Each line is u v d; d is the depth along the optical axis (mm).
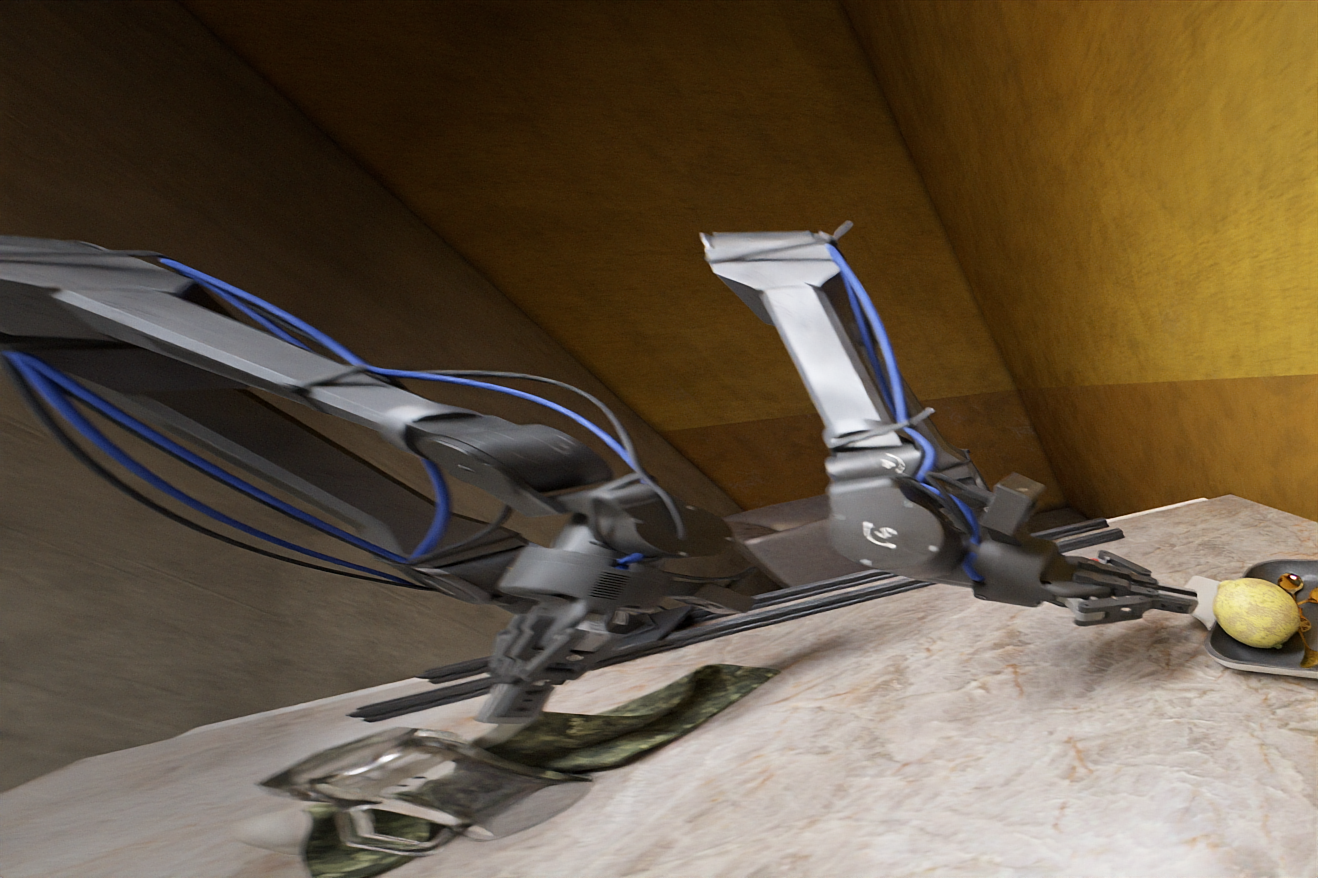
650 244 2009
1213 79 661
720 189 2004
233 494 891
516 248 1867
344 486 379
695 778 343
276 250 1213
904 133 2096
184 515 822
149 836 348
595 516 320
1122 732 341
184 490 838
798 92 1942
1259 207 710
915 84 1657
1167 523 779
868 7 1645
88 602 692
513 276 1904
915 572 273
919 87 1639
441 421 298
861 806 304
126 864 324
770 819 302
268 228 1226
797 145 2024
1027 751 333
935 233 2392
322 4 1448
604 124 1788
